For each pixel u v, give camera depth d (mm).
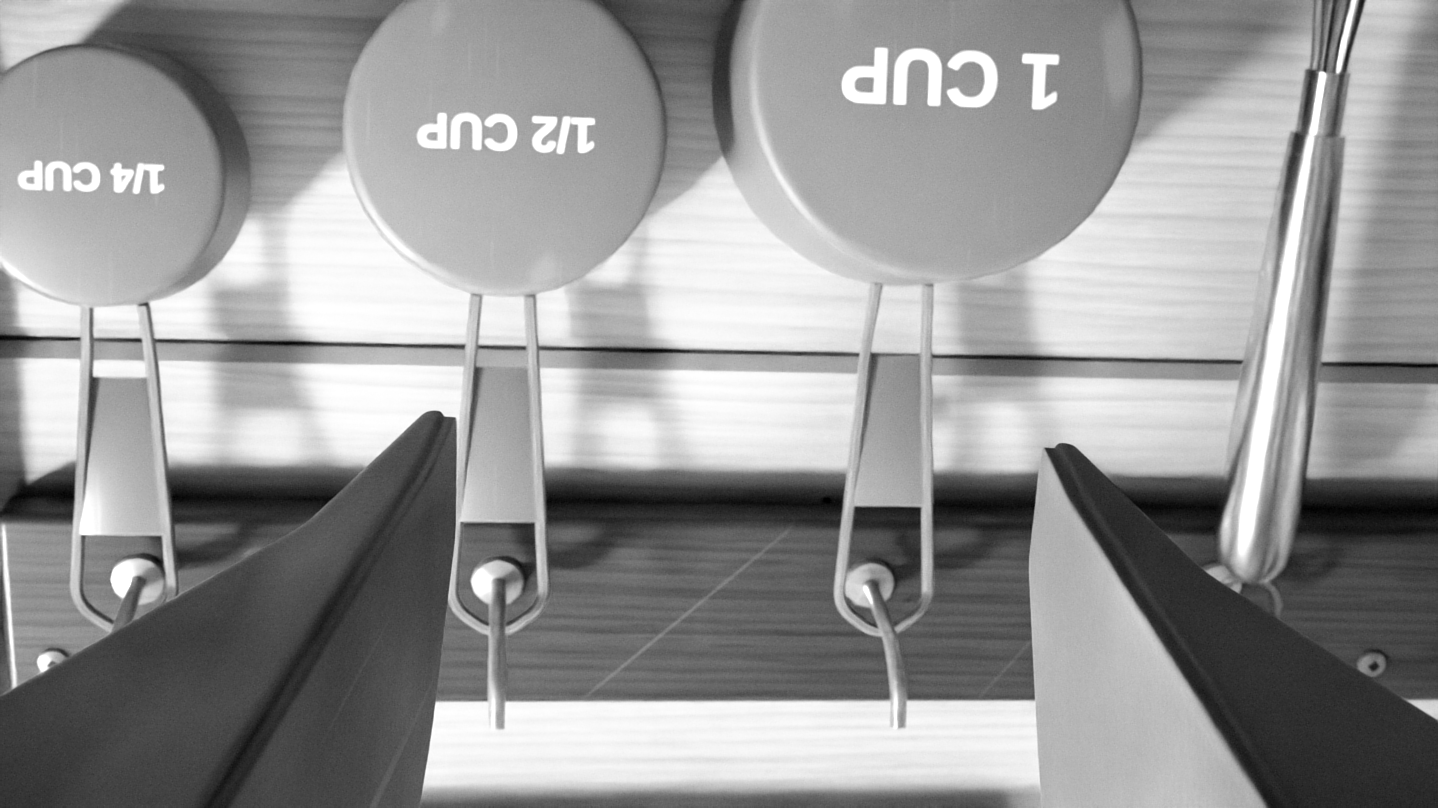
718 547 456
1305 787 105
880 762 500
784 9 383
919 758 500
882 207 389
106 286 387
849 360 465
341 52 426
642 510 458
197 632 117
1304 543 472
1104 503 147
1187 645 123
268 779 106
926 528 443
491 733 485
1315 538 472
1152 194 456
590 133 389
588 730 488
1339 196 420
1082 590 144
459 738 484
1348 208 462
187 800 98
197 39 421
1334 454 484
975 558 464
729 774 496
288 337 448
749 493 471
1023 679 476
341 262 441
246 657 114
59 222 384
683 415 462
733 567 458
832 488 473
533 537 450
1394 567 477
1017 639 473
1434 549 476
